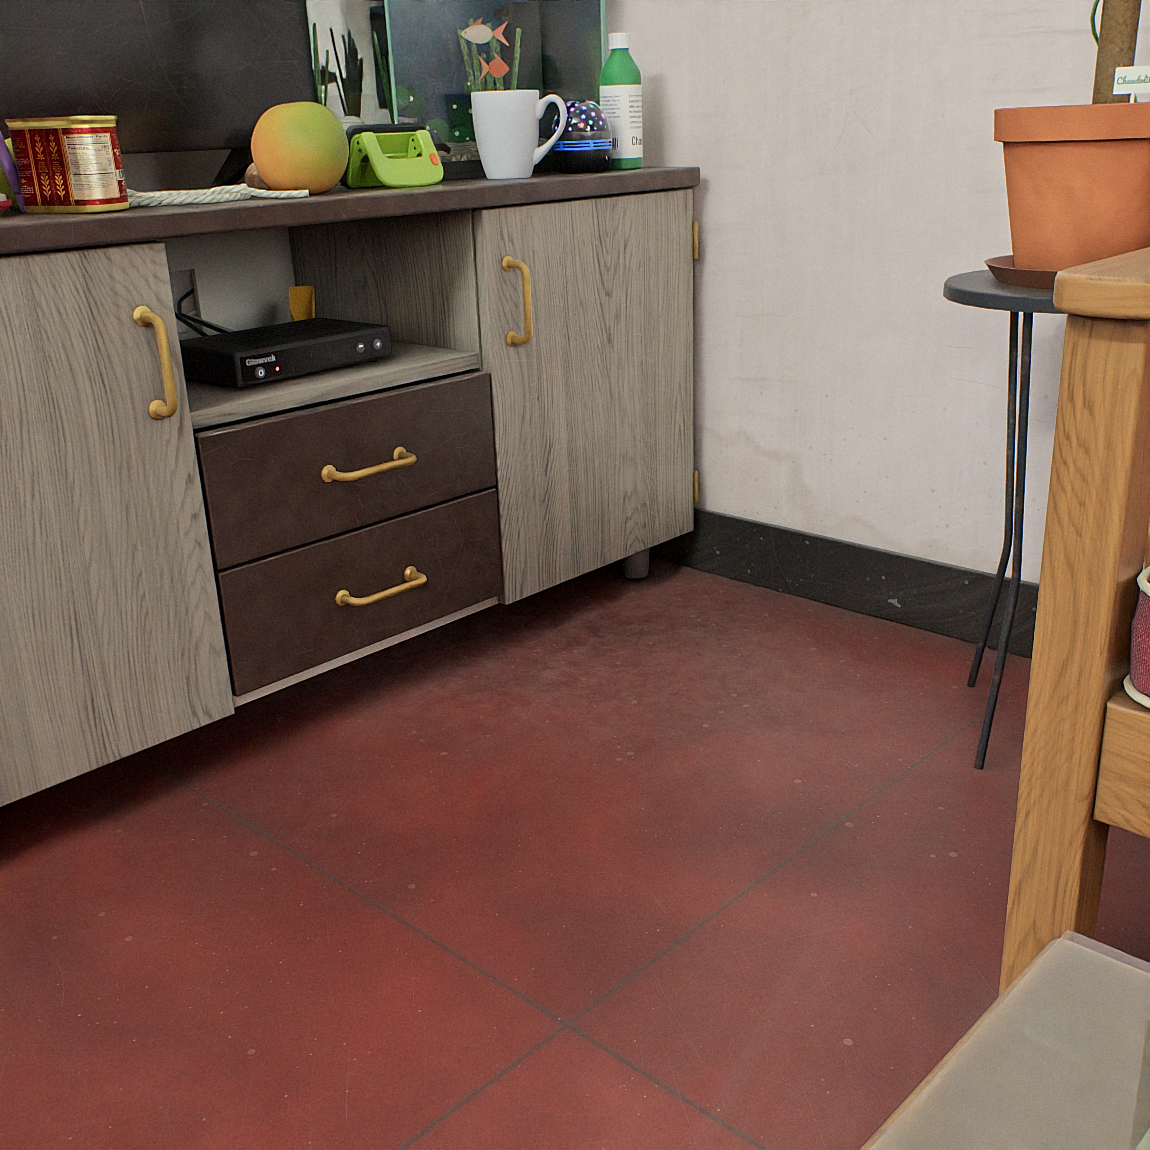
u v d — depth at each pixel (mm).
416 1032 971
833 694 1504
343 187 1492
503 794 1309
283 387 1358
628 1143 859
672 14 1694
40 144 1135
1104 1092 310
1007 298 1147
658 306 1712
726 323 1775
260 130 1301
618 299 1649
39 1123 898
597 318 1628
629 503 1759
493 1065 934
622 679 1566
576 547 1696
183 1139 878
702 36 1671
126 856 1224
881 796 1277
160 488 1225
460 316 1522
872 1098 890
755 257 1710
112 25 1319
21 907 1150
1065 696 834
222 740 1449
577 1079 917
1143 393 751
